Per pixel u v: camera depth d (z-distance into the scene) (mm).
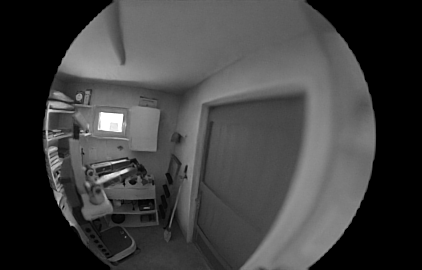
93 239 280
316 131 254
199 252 956
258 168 545
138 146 1272
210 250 788
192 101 1221
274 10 181
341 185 150
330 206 161
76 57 286
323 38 155
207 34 409
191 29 376
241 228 539
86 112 937
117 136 1299
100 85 998
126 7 148
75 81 685
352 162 132
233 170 709
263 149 533
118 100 1205
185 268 678
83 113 908
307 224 206
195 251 992
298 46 268
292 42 286
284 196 378
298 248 182
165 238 1081
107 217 919
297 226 226
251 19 267
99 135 1132
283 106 431
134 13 206
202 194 1040
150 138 1349
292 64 313
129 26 280
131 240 733
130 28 297
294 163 370
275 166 462
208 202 931
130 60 621
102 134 1160
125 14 189
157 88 1394
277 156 460
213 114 952
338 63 144
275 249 261
